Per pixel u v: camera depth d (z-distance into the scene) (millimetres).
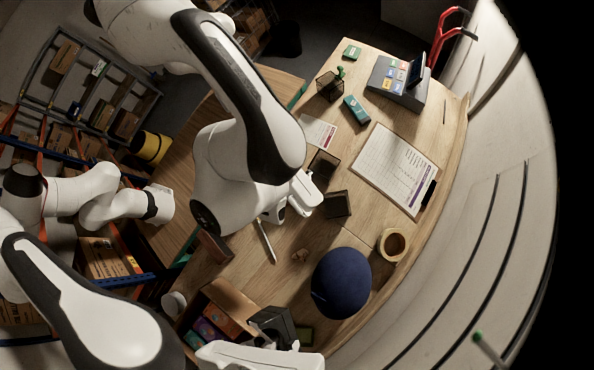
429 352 136
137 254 1114
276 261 651
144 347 96
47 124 1608
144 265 1076
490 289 88
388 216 526
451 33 256
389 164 541
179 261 854
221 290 624
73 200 407
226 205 280
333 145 635
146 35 153
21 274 88
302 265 619
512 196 94
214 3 1088
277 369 193
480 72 227
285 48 1594
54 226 1026
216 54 164
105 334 88
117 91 2156
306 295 595
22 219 207
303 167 669
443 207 390
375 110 580
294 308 602
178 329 665
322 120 662
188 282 787
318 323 557
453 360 78
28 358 242
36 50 892
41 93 1305
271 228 683
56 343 439
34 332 377
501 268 83
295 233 647
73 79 1585
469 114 333
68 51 1105
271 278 653
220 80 178
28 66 929
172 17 142
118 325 100
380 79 544
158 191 778
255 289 669
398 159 528
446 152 442
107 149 1931
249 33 1632
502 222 111
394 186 526
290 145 217
